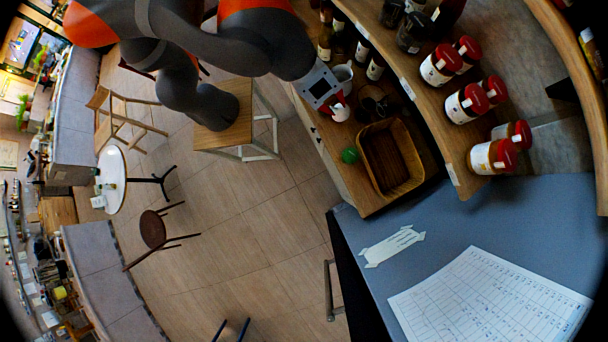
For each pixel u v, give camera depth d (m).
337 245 0.675
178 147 1.792
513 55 0.185
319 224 1.579
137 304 1.604
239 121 0.898
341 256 0.563
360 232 0.682
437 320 0.162
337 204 1.572
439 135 0.339
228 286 1.636
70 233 1.138
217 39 0.191
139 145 1.882
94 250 1.405
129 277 1.747
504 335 0.069
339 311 0.349
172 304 1.704
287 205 1.619
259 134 1.688
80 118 1.716
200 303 1.660
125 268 0.855
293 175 1.630
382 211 0.776
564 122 0.115
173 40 0.208
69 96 1.475
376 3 0.372
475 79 0.329
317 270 1.552
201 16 0.221
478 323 0.111
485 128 0.321
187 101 0.573
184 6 0.171
